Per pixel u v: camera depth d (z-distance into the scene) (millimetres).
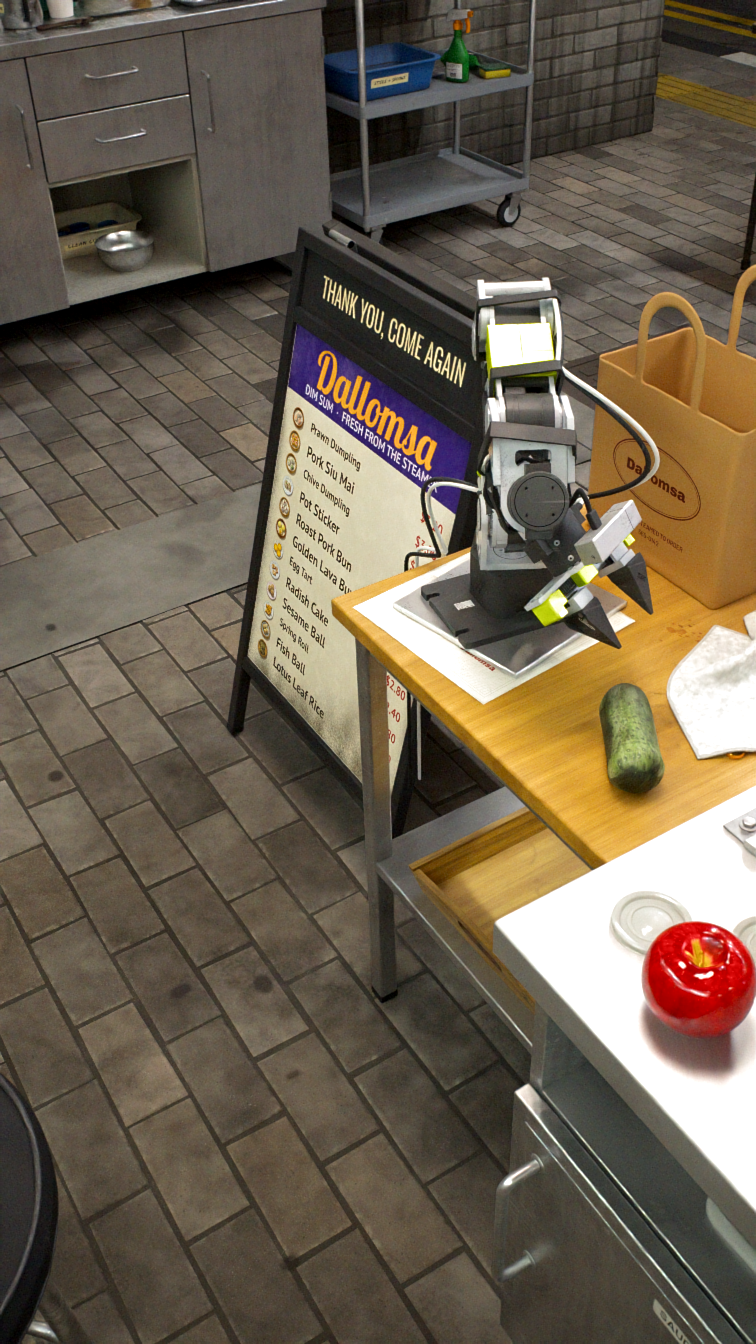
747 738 1360
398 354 1910
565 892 1088
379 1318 1657
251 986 2075
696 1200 1115
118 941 2155
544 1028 1150
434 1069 1942
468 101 5023
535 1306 1363
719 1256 1076
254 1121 1883
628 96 5415
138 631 2840
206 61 3753
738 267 4359
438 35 4808
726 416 1620
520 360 1333
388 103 4173
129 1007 2051
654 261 4422
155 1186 1811
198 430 3565
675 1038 972
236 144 3933
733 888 1086
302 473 2188
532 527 1237
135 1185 1810
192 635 2821
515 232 4678
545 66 5124
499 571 1492
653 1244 1089
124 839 2342
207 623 2855
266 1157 1839
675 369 1648
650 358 1613
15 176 3637
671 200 4896
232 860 2291
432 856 1779
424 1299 1673
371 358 1952
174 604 2912
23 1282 907
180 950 2140
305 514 2200
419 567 1639
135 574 3012
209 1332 1650
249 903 2213
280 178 4069
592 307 4133
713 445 1443
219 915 2192
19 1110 1005
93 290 3985
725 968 933
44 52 3494
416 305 1837
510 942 1052
